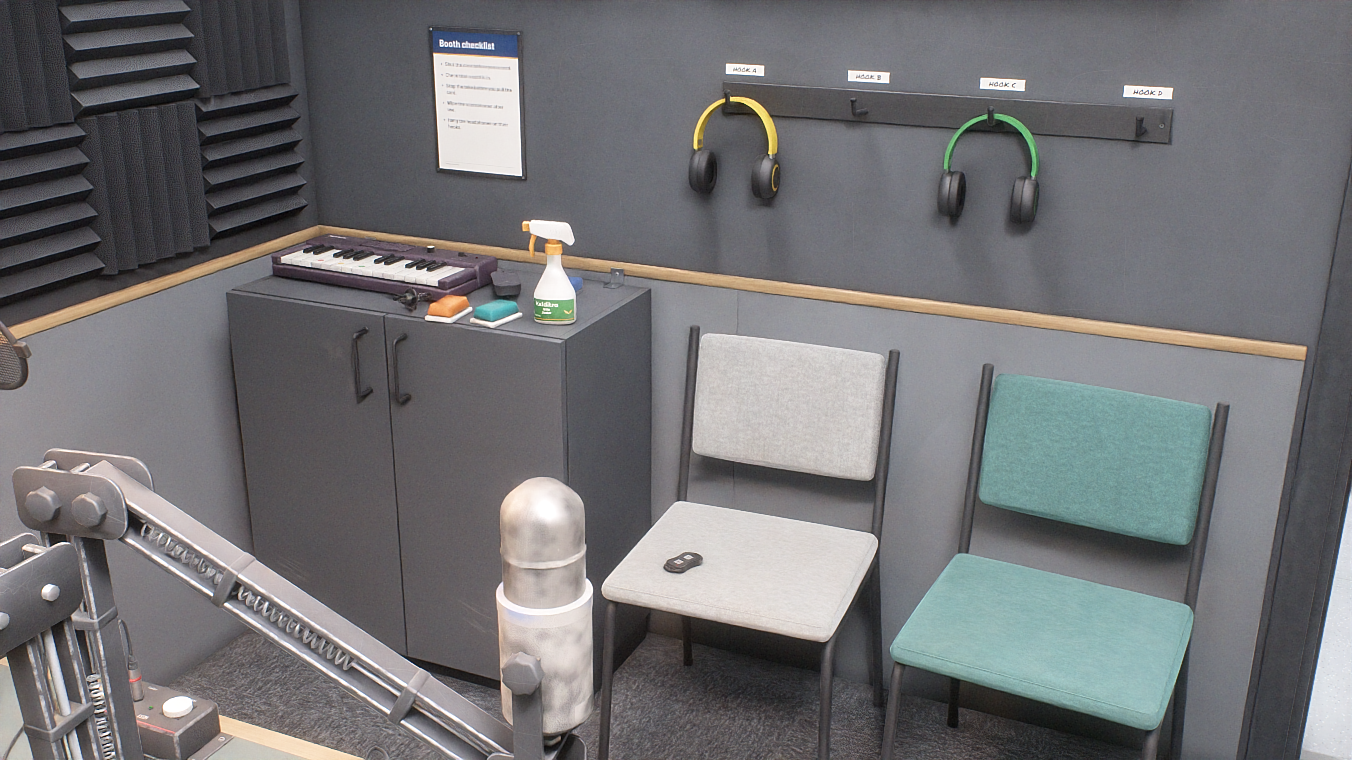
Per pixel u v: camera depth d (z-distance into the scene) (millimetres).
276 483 2900
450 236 3017
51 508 862
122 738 935
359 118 3021
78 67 2440
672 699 2855
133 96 2544
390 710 867
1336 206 2253
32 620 754
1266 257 2323
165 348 2752
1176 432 2329
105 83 2505
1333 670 2980
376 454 2756
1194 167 2326
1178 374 2433
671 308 2825
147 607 2812
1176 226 2368
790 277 2703
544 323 2582
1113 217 2407
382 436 2734
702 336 2815
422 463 2712
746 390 2658
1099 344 2475
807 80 2563
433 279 2709
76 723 801
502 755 846
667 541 2550
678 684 2909
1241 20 2226
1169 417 2333
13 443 2442
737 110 2635
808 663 2957
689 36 2634
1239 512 2465
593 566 2758
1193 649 2582
